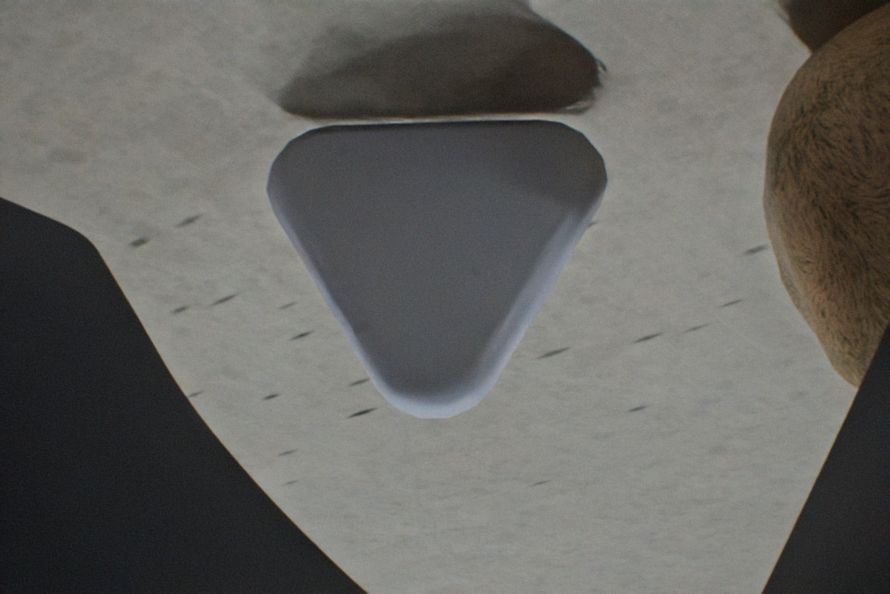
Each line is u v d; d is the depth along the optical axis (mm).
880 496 100
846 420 110
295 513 297
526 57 159
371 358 150
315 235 158
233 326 219
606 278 205
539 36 155
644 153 176
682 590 349
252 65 160
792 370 233
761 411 248
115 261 201
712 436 258
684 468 273
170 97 166
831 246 128
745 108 167
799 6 150
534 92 165
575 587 345
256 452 266
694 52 157
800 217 131
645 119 169
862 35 134
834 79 131
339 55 158
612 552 320
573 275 204
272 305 213
